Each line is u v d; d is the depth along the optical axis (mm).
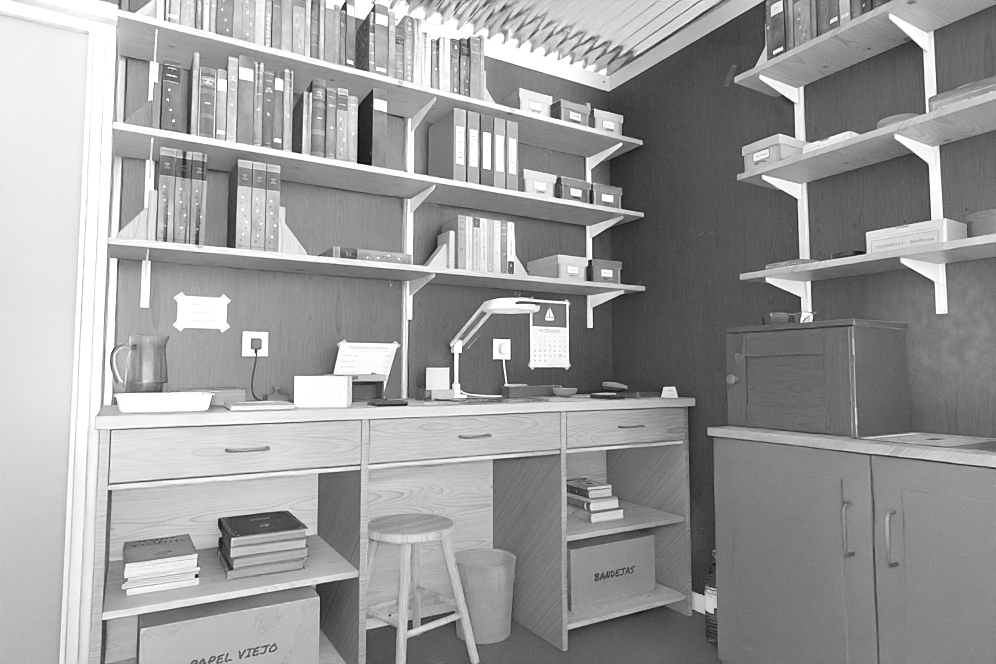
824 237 2074
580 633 2266
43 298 1866
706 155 2519
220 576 1743
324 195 2317
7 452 1802
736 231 2380
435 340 2510
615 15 2577
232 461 1635
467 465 2514
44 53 1904
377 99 2176
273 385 2185
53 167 1899
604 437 2268
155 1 1911
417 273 2253
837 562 1592
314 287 2278
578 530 2248
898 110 1885
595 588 2310
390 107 2390
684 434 2475
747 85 2140
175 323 2041
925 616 1413
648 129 2813
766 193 2272
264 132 1978
